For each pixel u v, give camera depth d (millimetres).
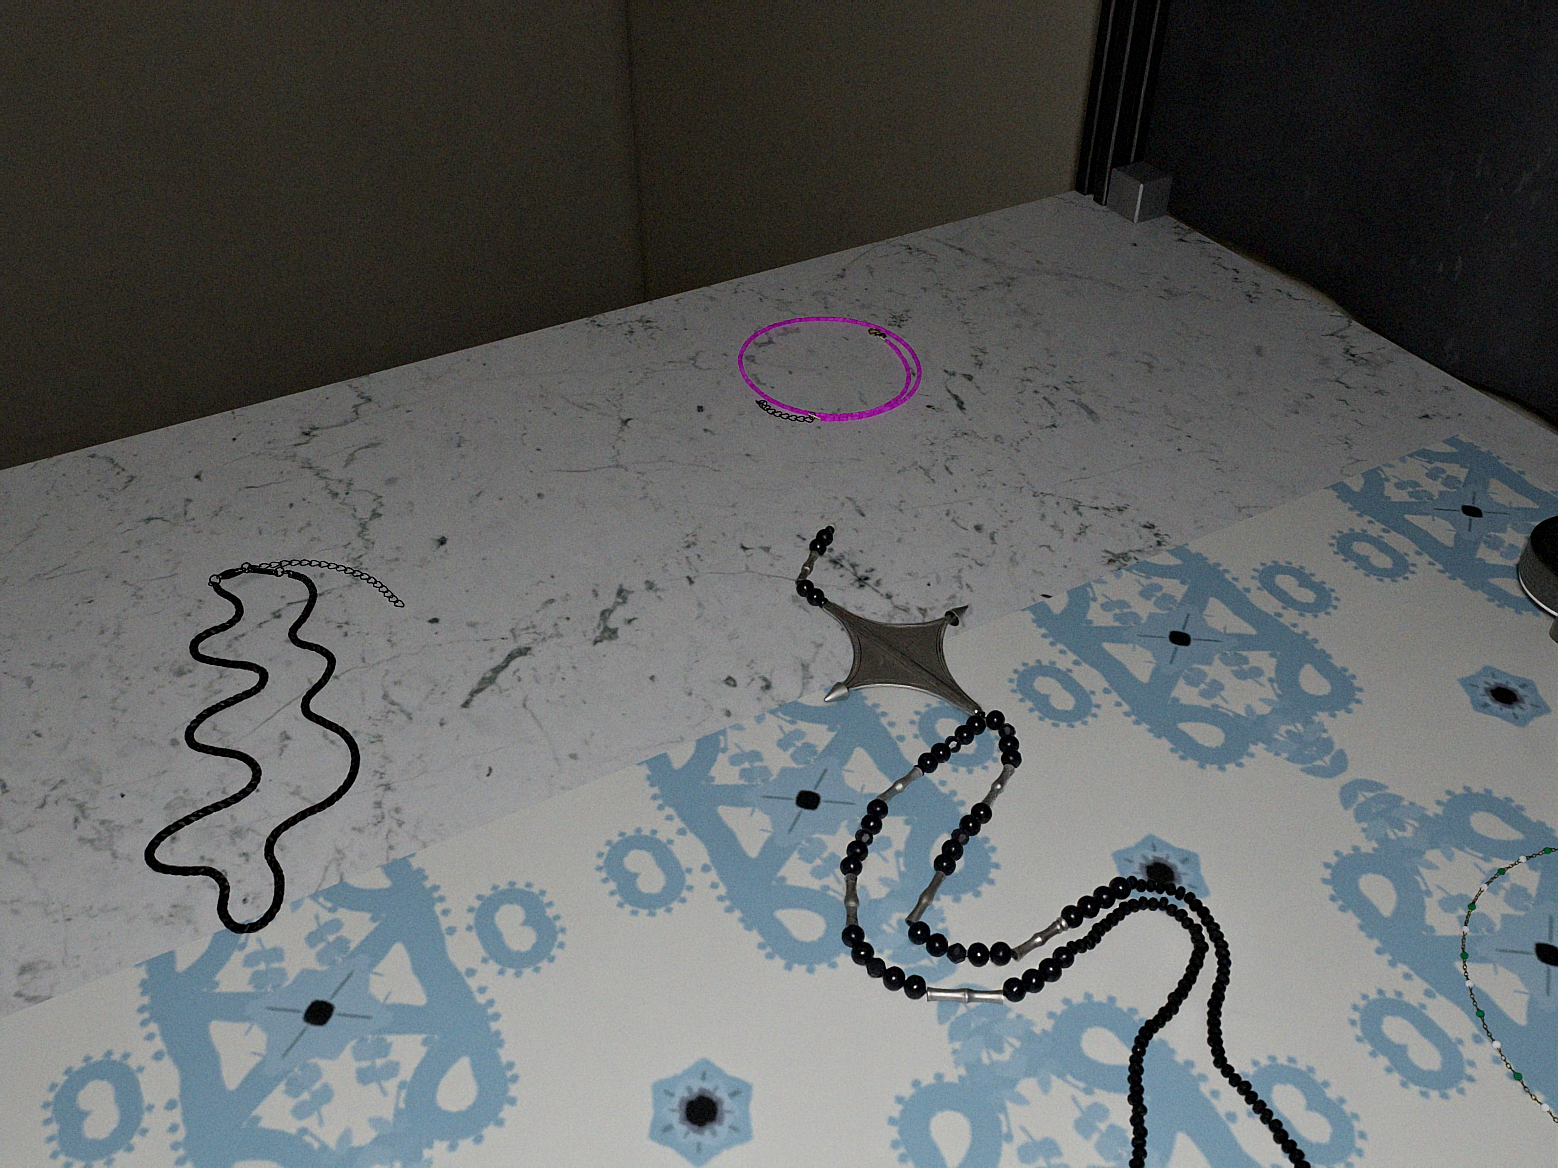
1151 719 551
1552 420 889
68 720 546
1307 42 777
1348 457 693
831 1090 428
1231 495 668
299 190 1842
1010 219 895
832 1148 413
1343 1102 426
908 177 1445
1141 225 890
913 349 769
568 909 479
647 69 1925
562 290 2128
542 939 469
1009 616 598
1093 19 1135
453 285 2032
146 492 661
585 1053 437
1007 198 1310
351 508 653
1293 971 462
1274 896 485
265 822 508
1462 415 723
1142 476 679
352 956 463
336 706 553
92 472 673
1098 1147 414
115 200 1735
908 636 580
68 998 450
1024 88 1238
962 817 503
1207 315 802
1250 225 857
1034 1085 430
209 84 1714
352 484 668
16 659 572
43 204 1696
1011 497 665
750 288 821
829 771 528
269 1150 411
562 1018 446
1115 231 883
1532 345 719
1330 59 770
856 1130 418
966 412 721
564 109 1965
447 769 528
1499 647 585
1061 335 783
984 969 462
